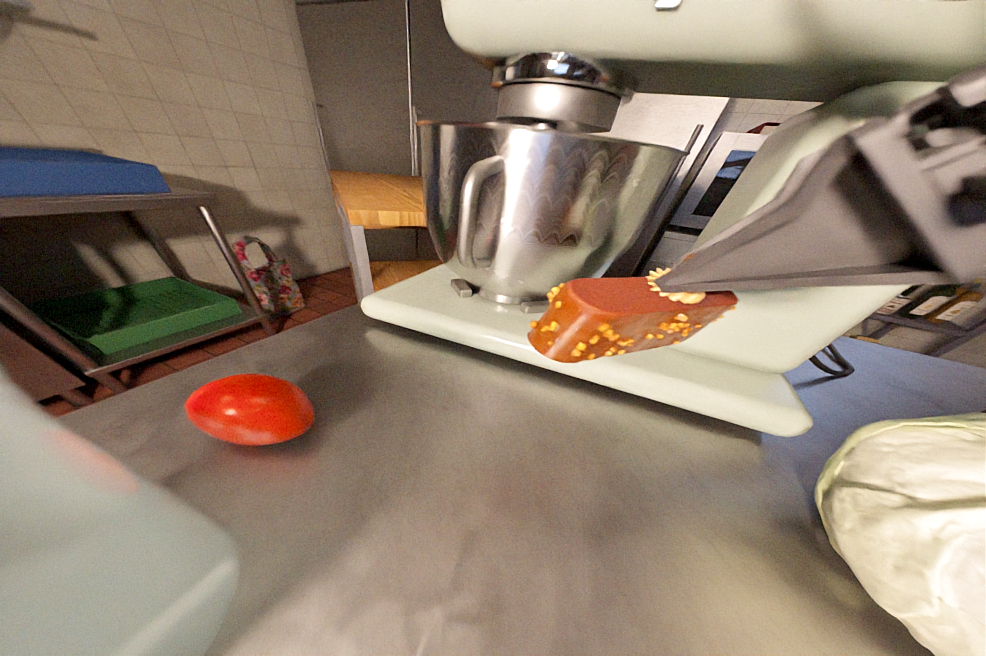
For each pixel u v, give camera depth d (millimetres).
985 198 66
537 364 287
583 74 201
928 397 333
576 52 193
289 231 2057
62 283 1334
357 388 257
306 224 2134
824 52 157
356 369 278
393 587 143
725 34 161
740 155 1262
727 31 160
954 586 110
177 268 1593
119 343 1133
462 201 189
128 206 915
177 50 1298
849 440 168
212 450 194
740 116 1550
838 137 80
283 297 1749
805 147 180
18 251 1201
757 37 158
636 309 135
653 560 164
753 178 234
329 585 141
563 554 162
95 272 1401
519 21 184
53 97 1110
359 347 308
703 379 253
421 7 1288
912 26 139
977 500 116
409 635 130
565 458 216
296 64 1662
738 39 162
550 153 192
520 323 307
